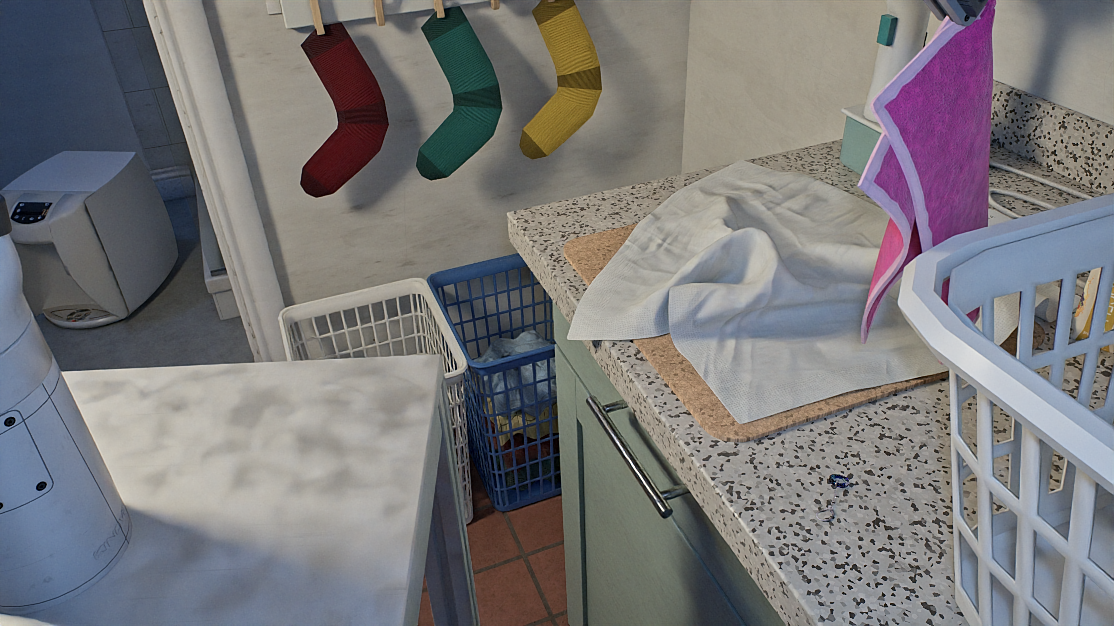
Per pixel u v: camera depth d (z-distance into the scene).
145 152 2.928
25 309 0.460
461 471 1.644
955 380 0.430
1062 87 0.977
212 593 0.518
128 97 2.819
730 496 0.598
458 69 1.531
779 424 0.651
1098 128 0.931
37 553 0.492
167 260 2.539
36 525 0.484
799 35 1.397
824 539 0.564
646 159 1.851
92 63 2.736
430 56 1.553
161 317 2.417
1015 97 1.019
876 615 0.515
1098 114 0.944
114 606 0.513
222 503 0.578
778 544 0.562
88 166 2.375
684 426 0.659
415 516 0.562
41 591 0.506
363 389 0.673
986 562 0.453
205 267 2.366
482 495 1.808
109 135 2.865
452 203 1.728
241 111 1.479
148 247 2.424
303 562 0.534
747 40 1.540
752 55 1.536
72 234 2.199
